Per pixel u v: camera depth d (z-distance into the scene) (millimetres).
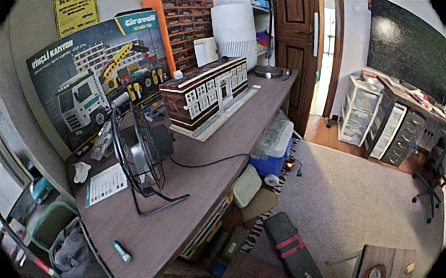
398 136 732
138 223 235
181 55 715
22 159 218
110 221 233
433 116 344
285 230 687
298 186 999
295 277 469
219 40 708
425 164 609
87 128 419
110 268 152
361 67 1019
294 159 1148
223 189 286
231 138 400
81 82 353
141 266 168
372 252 253
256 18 1137
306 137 1392
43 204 207
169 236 216
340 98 1367
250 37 684
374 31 661
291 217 831
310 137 1384
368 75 923
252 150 371
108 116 486
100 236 202
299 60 1060
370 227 579
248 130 417
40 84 215
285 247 612
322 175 1024
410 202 511
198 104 402
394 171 808
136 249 193
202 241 661
